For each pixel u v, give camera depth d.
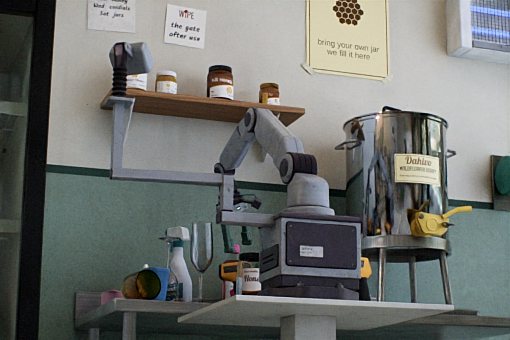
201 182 2.552
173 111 3.411
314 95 3.639
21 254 2.605
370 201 3.282
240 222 2.540
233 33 3.593
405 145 3.288
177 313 2.761
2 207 3.119
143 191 3.384
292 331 2.536
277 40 3.638
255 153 3.528
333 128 3.635
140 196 3.378
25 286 2.590
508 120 3.861
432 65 3.809
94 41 3.436
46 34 2.737
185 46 3.530
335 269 2.542
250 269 2.938
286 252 2.515
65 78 3.381
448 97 3.802
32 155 2.662
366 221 3.278
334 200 3.581
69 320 3.229
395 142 3.291
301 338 2.523
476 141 3.800
